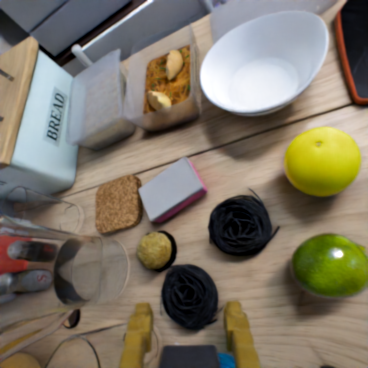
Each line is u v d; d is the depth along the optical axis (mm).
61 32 626
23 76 376
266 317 230
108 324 313
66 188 433
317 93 276
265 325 228
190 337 259
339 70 272
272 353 218
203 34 404
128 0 573
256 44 302
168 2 447
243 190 283
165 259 280
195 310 251
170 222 317
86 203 407
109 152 421
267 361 218
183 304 265
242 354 155
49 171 390
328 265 173
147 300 298
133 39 507
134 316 207
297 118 279
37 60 411
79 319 338
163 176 312
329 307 209
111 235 359
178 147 351
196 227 297
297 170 210
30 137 368
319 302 213
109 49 521
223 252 272
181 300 260
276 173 271
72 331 338
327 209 235
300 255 194
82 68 728
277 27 276
